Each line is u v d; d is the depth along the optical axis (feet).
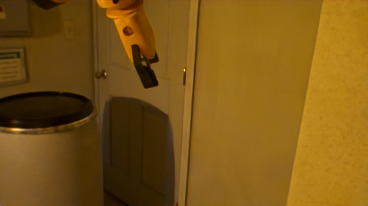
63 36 6.393
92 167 4.433
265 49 4.366
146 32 1.964
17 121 3.763
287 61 4.194
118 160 7.267
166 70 5.708
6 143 3.803
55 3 1.477
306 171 1.361
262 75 4.471
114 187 7.592
